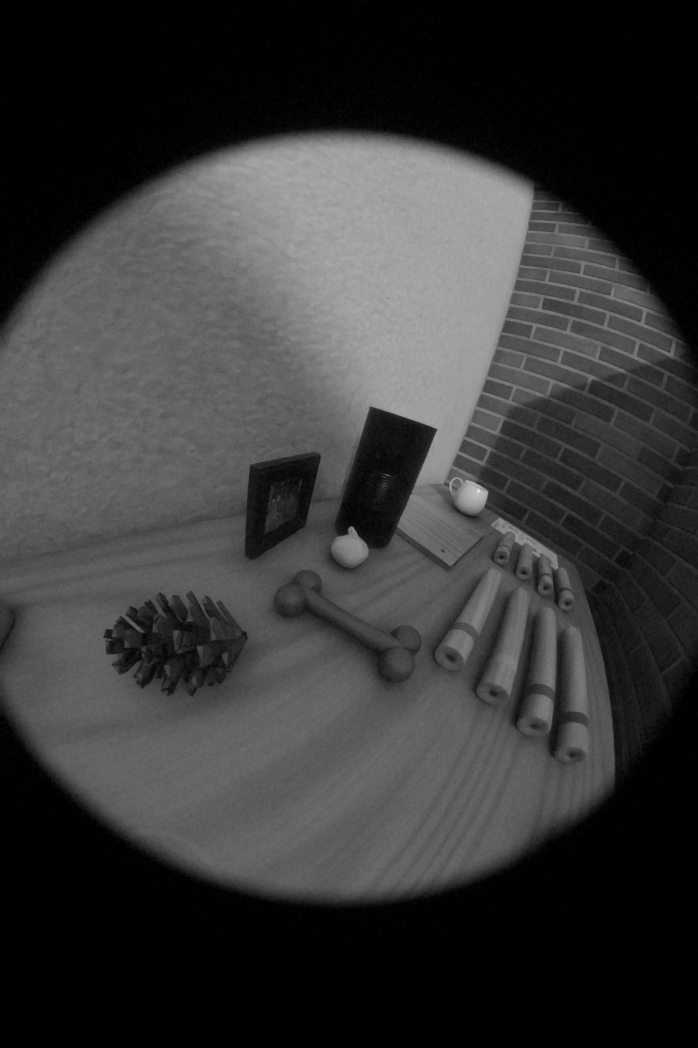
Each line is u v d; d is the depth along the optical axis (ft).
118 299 0.348
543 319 1.593
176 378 0.626
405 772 0.351
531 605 1.042
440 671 0.627
